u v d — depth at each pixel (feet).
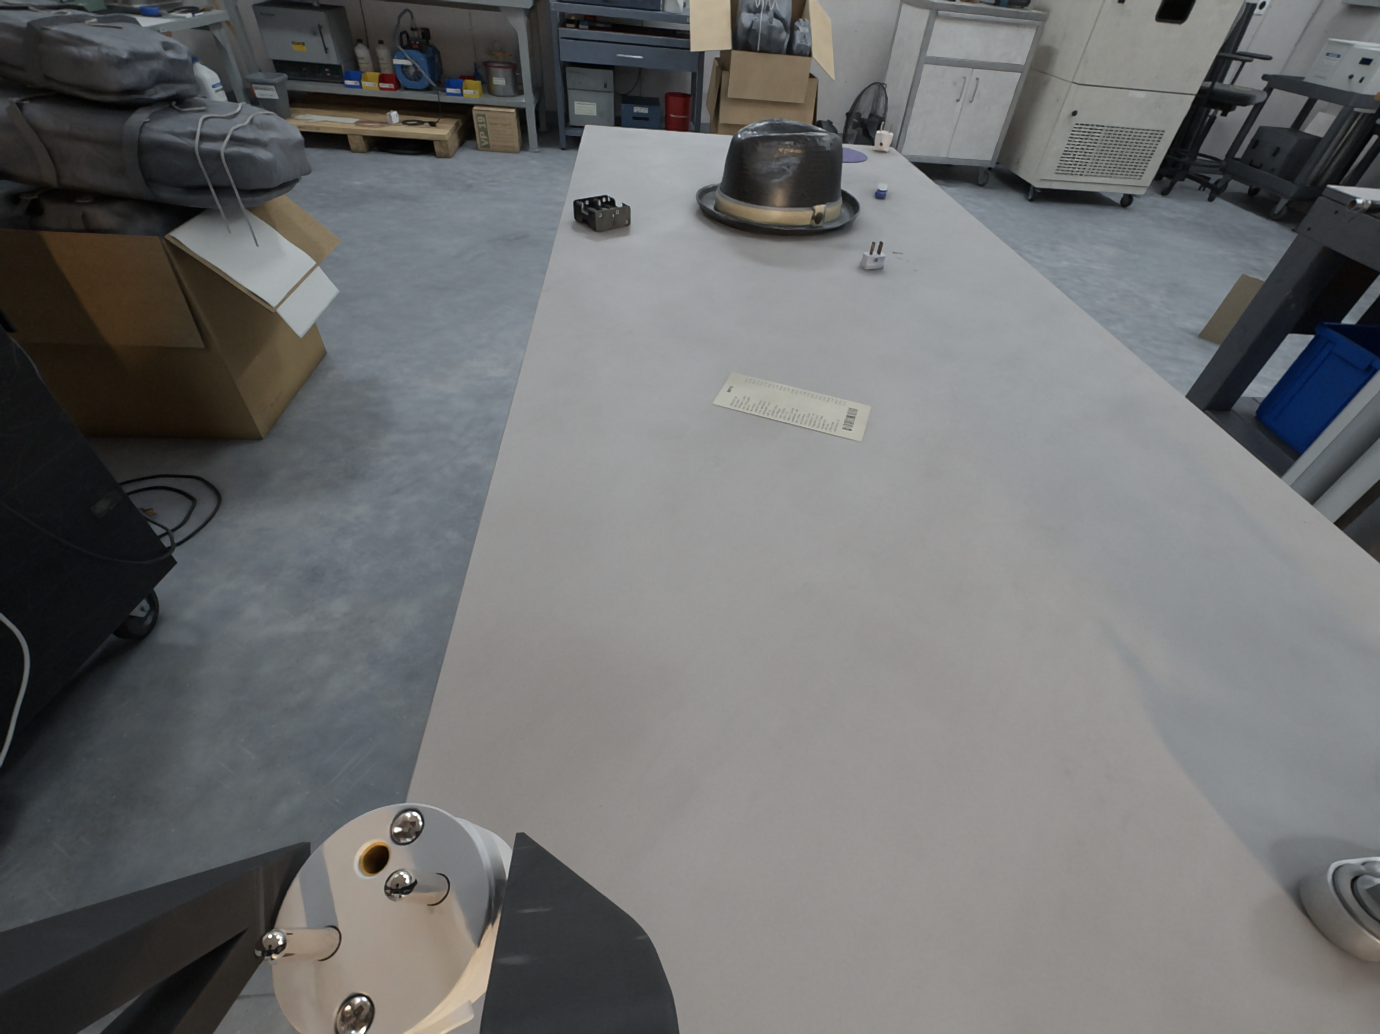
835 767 1.100
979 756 1.138
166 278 4.933
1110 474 1.823
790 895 0.946
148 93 4.761
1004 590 1.448
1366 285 5.690
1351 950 0.938
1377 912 0.924
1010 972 0.897
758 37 11.984
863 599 1.392
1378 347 5.629
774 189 3.023
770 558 1.462
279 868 0.374
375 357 7.344
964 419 1.979
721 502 1.593
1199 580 1.526
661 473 1.658
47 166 4.591
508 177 12.789
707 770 1.078
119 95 4.637
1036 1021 0.857
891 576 1.451
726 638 1.284
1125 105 13.254
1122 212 14.654
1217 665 1.337
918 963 0.896
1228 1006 0.888
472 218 10.918
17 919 3.172
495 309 8.481
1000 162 15.679
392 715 4.130
